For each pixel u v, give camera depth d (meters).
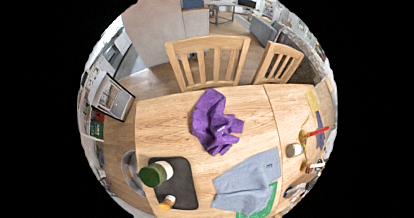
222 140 0.294
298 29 1.928
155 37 0.982
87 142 0.626
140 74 1.466
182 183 0.323
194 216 0.256
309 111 0.424
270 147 0.371
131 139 1.084
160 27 0.855
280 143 0.374
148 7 0.457
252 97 0.454
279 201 0.246
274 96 0.457
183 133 0.401
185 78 1.386
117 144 1.041
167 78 1.398
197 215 0.260
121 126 1.143
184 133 0.401
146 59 1.307
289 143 0.369
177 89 1.325
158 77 1.413
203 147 0.380
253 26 1.643
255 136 0.392
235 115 0.425
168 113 0.431
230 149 0.377
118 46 1.325
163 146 0.382
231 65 0.554
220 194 0.300
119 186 0.757
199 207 0.282
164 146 0.382
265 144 0.378
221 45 0.418
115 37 1.031
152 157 0.348
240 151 0.373
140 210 0.612
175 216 0.247
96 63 0.717
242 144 0.383
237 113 0.428
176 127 0.410
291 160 0.336
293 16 1.287
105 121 1.164
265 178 0.300
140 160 0.354
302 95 0.464
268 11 2.270
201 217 0.254
